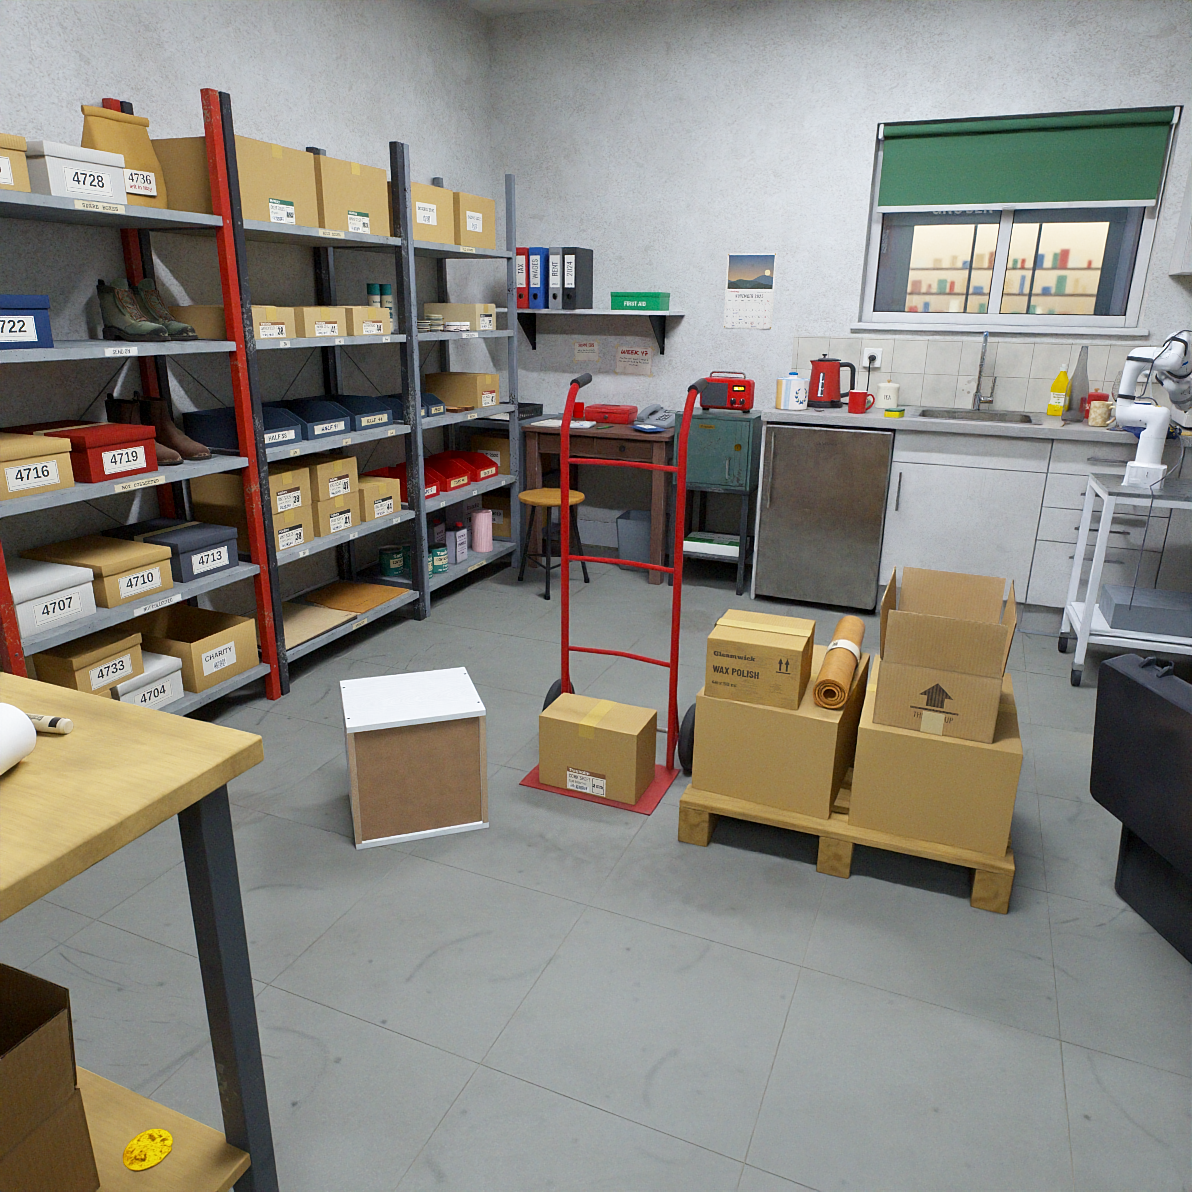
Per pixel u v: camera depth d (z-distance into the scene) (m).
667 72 4.315
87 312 2.760
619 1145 1.492
